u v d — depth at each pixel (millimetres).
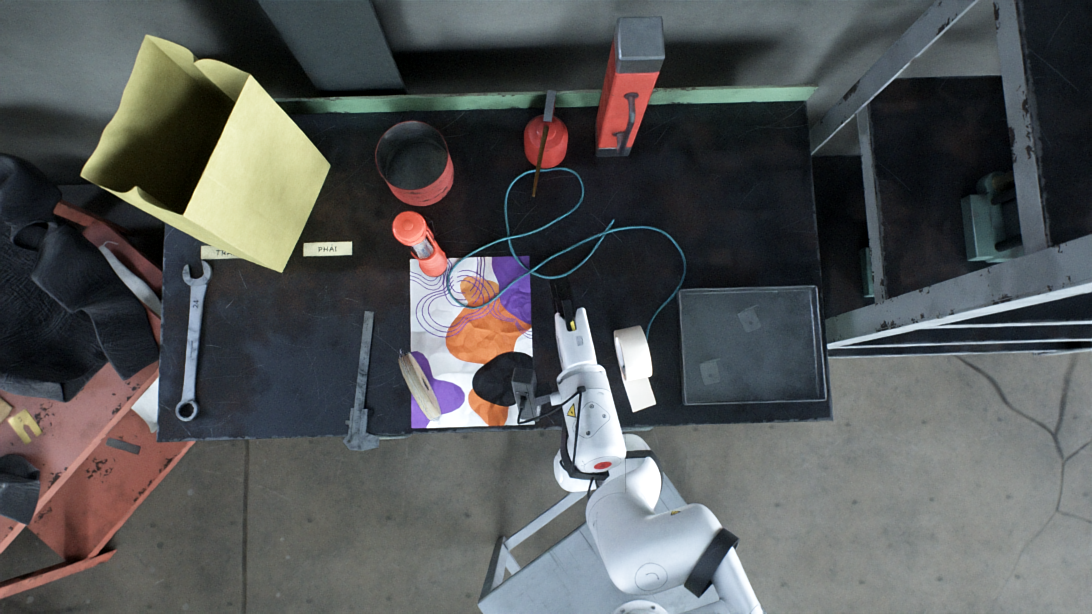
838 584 2055
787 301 1349
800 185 1383
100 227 2037
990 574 2061
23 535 2059
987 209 1245
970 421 2119
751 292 1351
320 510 2073
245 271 1354
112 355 1490
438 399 1324
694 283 1356
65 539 1923
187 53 1039
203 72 1041
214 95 1212
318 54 1213
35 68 1476
